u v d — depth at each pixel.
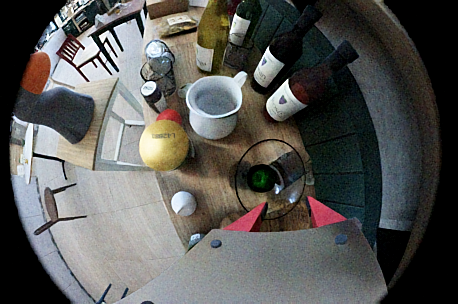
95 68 1.079
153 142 0.190
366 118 0.164
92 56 0.673
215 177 0.332
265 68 0.285
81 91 0.357
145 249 0.947
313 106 0.315
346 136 0.236
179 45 0.373
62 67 0.878
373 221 0.149
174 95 0.344
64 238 0.595
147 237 0.978
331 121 0.269
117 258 0.838
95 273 0.642
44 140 0.716
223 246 0.057
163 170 0.187
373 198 0.161
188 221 0.304
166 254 0.980
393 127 0.104
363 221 0.183
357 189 0.218
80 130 0.316
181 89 0.315
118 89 0.439
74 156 0.323
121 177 1.023
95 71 1.076
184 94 0.314
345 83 0.186
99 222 0.879
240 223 0.105
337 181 0.287
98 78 1.080
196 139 0.337
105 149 1.021
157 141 0.191
